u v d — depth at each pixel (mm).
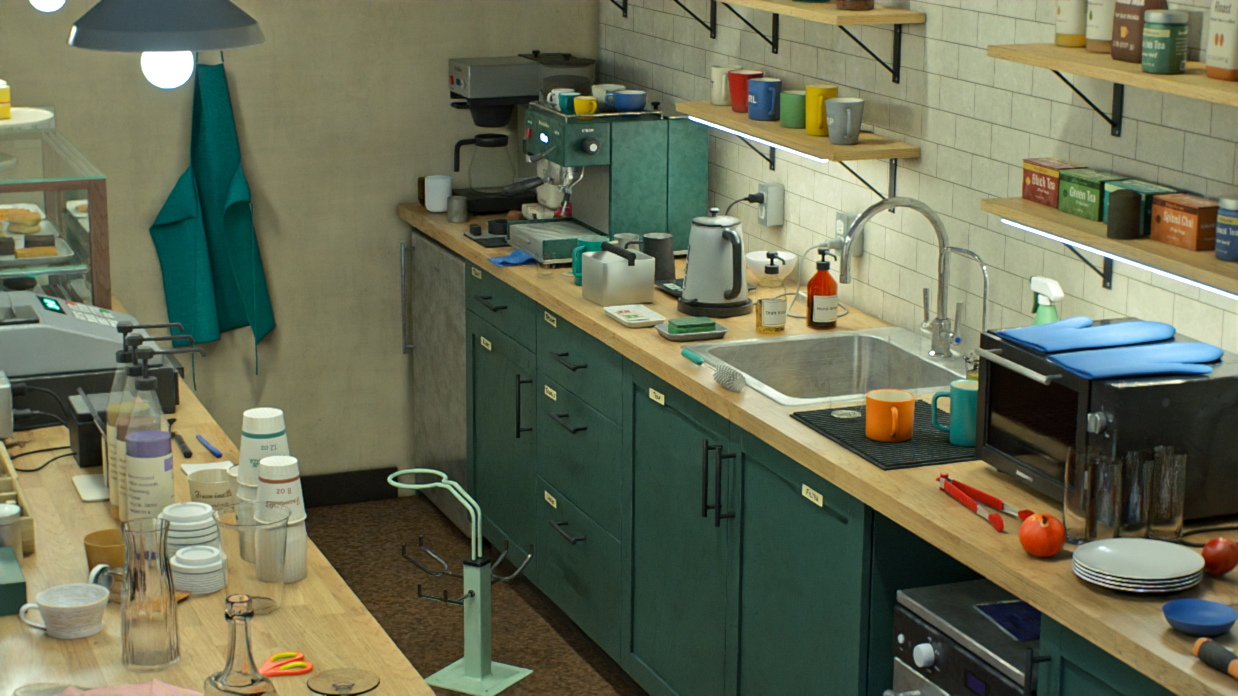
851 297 5451
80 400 4142
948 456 4168
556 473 5679
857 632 4160
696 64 6218
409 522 6752
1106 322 4127
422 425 6831
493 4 6760
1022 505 3907
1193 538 3736
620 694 5461
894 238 5223
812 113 5213
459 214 6482
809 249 5348
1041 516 3628
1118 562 3544
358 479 6925
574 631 5866
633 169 5870
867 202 5334
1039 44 4356
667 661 5089
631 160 5862
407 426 6958
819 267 5185
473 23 6751
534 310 5739
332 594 3446
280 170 6635
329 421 6862
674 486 4967
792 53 5649
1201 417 3742
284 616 3352
